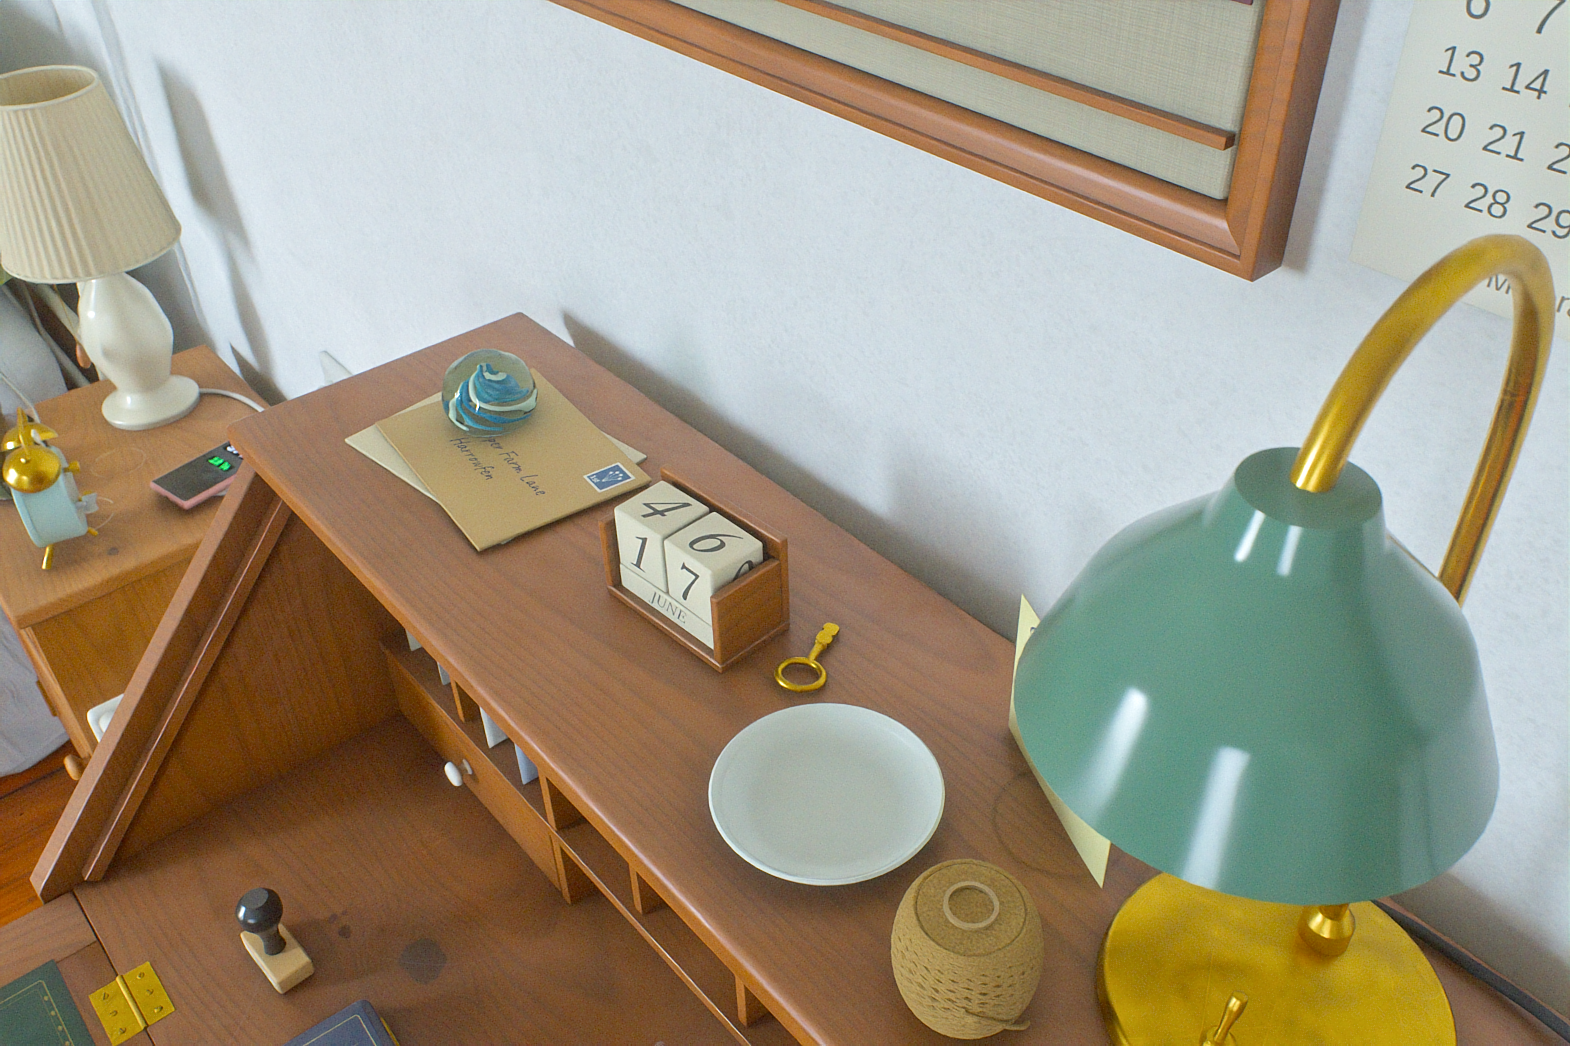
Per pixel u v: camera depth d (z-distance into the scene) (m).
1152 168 0.526
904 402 0.733
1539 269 0.324
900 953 0.509
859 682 0.678
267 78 1.284
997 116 0.577
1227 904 0.547
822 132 0.691
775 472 0.868
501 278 1.066
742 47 0.684
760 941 0.558
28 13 1.926
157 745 0.913
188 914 0.911
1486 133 0.429
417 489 0.817
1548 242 0.429
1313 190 0.492
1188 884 0.560
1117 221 0.541
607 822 0.613
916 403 0.725
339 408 0.892
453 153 1.038
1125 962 0.532
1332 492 0.299
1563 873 0.532
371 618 0.997
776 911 0.570
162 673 0.901
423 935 0.894
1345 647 0.293
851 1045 0.520
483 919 0.903
